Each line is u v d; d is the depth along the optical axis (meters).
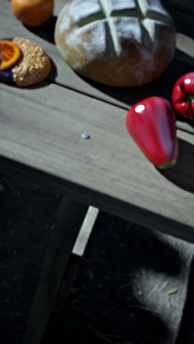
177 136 0.599
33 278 1.247
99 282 1.277
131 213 0.536
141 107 0.537
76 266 0.972
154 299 1.278
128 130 0.556
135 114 0.539
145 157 0.566
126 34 0.579
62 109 0.587
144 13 0.602
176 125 0.553
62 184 0.534
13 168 0.539
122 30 0.579
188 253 1.388
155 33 0.592
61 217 0.835
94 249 1.335
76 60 0.603
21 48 0.612
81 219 0.826
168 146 0.532
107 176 0.537
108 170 0.543
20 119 0.563
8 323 1.162
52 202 1.401
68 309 1.215
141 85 0.644
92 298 1.246
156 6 0.615
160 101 0.540
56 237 0.870
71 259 0.979
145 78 0.612
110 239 1.365
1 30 0.655
